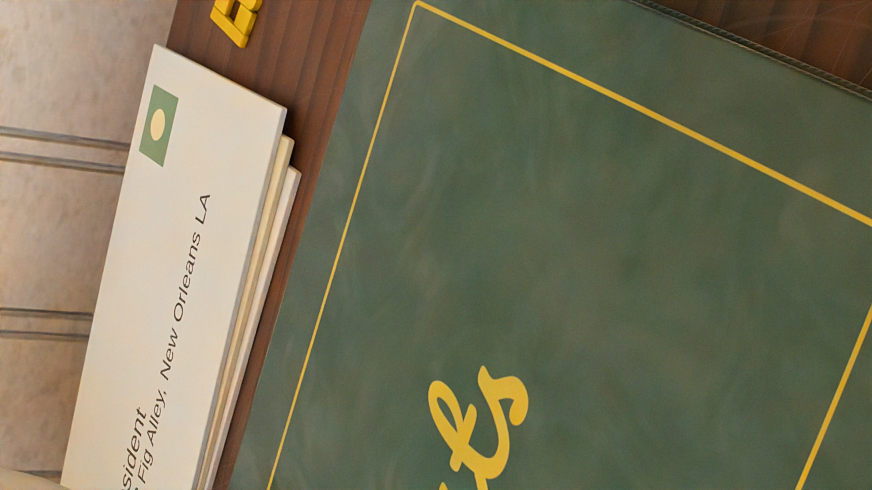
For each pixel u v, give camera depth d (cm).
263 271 37.8
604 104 25.4
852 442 20.6
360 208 31.3
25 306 47.8
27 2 44.0
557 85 26.5
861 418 20.5
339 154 32.1
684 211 23.7
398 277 29.9
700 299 23.2
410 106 30.1
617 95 25.2
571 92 26.1
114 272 44.3
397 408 29.6
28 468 50.1
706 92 23.5
